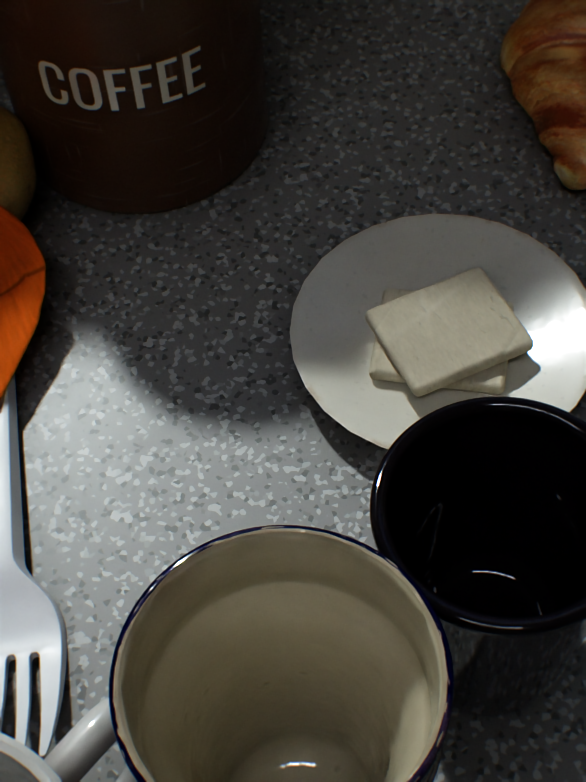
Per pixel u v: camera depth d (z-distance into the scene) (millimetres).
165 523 467
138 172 526
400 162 559
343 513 466
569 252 528
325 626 353
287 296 521
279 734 404
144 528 466
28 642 439
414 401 487
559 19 548
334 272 511
